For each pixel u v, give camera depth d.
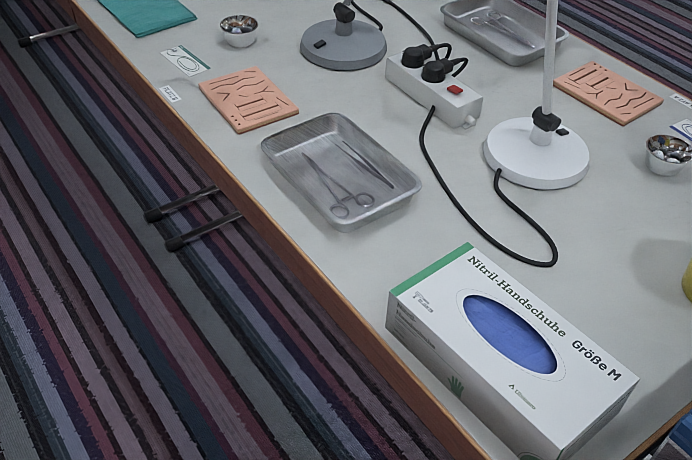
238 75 1.149
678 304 0.836
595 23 2.873
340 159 1.015
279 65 1.197
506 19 1.337
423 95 1.105
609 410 0.671
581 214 0.946
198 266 1.842
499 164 0.991
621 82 1.167
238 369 1.615
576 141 1.028
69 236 1.909
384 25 1.309
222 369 1.614
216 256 1.870
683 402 0.738
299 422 1.522
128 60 1.195
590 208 0.955
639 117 1.115
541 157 0.991
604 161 1.031
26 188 2.045
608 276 0.865
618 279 0.862
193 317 1.720
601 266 0.877
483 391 0.685
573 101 1.143
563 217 0.941
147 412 1.529
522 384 0.670
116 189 2.053
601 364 0.689
